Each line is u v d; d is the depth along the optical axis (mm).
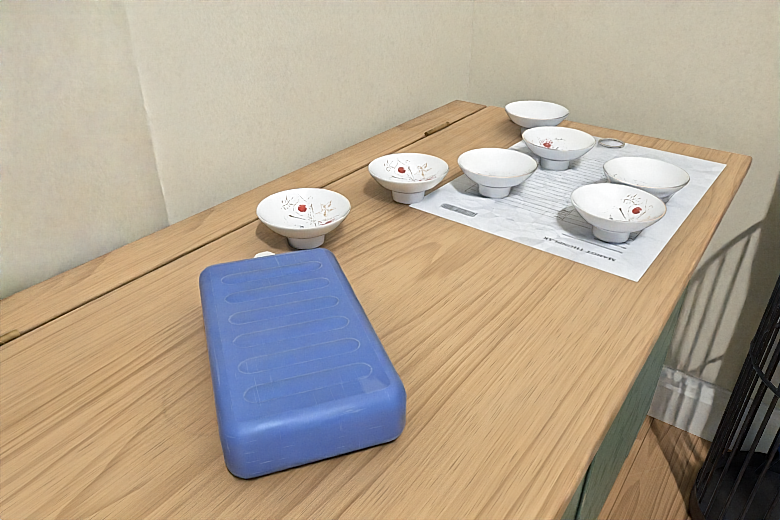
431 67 816
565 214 538
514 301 419
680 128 764
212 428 316
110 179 480
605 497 683
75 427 316
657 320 402
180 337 382
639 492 830
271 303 354
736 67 701
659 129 780
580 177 611
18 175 422
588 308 413
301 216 498
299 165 659
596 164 643
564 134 650
